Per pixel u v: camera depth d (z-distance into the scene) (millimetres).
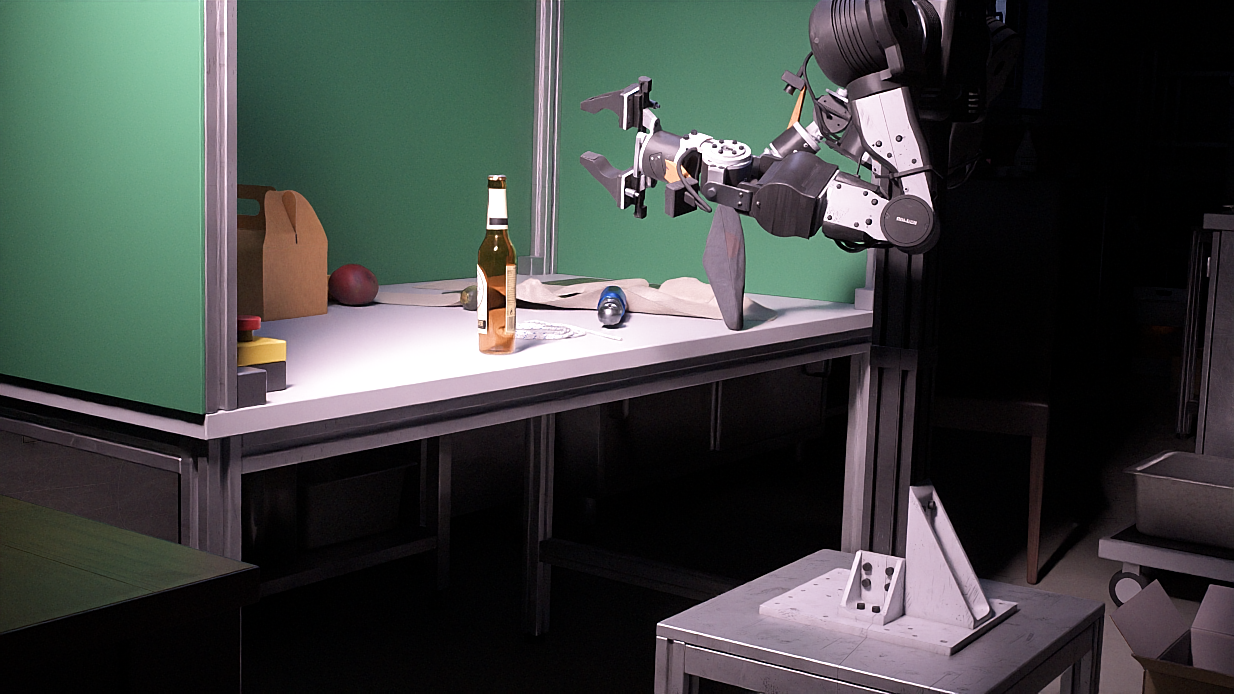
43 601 926
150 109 1555
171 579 979
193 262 1536
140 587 960
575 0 3099
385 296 2644
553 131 3141
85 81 1614
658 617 3453
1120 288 7249
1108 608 3628
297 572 3110
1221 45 9497
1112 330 7260
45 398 1716
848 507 2770
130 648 949
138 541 1063
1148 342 7314
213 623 998
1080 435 5785
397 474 3421
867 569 1918
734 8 2883
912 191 1683
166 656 971
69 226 1652
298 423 1654
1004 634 1881
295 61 2630
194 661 989
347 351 2011
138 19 1554
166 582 972
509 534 4116
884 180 1873
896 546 1919
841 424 5852
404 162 2861
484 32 2997
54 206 1665
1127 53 8808
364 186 2787
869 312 2667
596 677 3061
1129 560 3563
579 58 3106
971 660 1782
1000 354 4187
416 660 3125
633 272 3072
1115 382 7111
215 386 1560
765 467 5050
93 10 1596
